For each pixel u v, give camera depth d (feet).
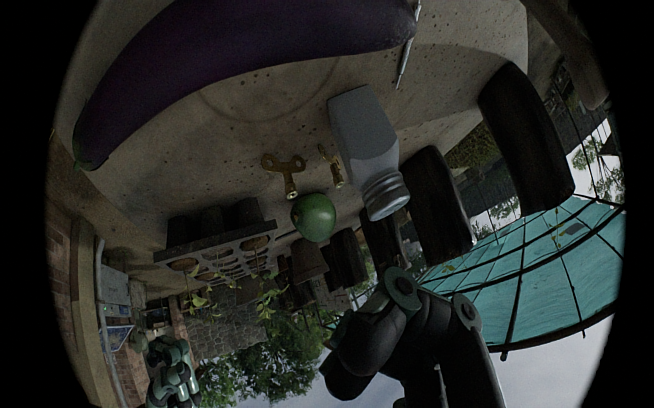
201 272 0.782
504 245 14.096
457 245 0.928
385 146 0.428
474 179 21.126
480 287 9.056
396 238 1.688
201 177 0.489
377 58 0.405
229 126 0.401
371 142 0.434
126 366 3.181
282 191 0.843
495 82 0.555
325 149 0.701
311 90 0.432
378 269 1.736
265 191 0.772
